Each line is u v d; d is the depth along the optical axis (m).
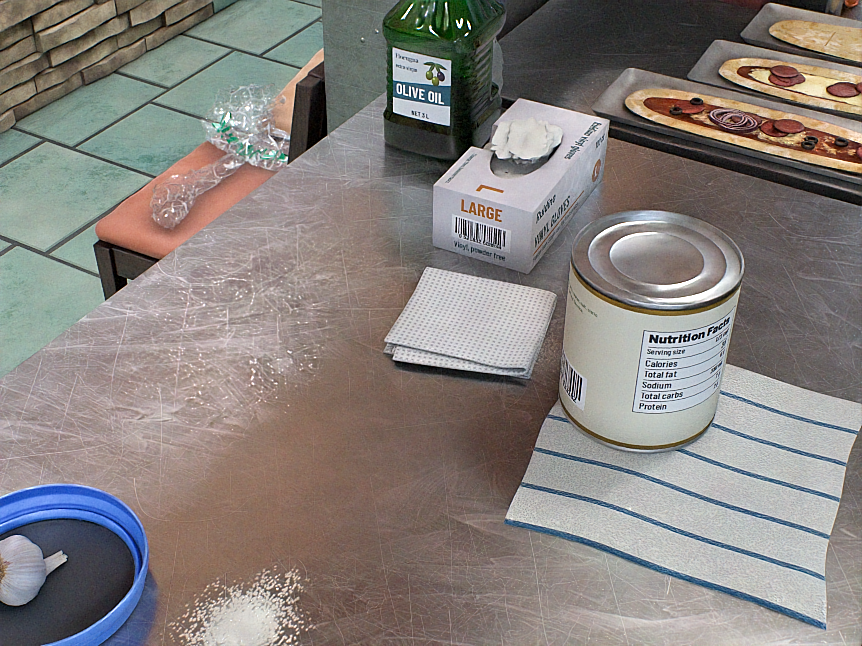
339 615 0.997
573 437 1.169
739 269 1.093
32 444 1.154
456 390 1.223
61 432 1.167
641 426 1.128
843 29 1.904
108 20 3.717
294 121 1.901
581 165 1.452
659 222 1.154
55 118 3.561
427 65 1.513
